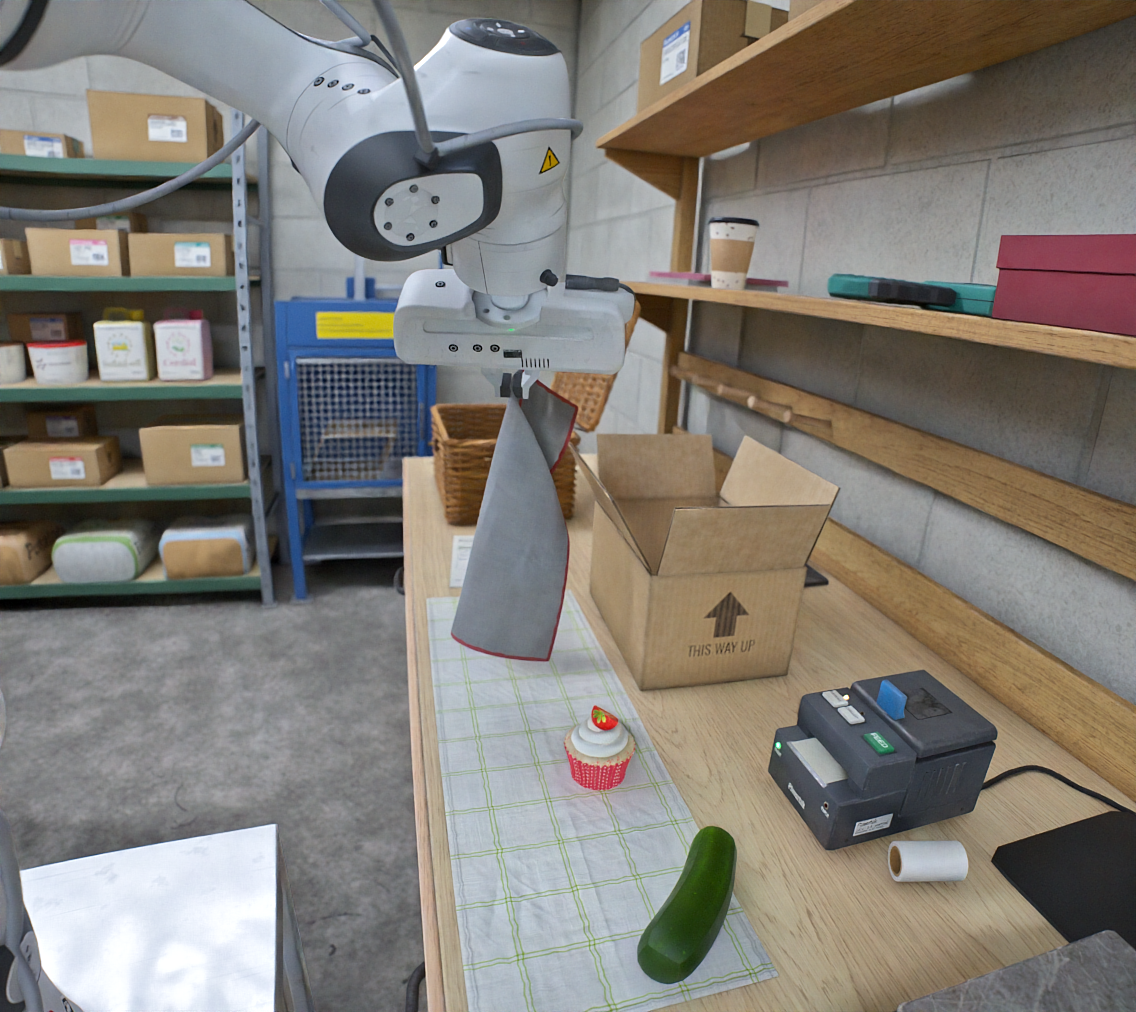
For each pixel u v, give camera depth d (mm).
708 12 1061
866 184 1077
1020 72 769
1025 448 806
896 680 651
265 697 2142
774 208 1366
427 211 395
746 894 521
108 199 2534
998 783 654
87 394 2299
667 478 1031
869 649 919
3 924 365
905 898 517
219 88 384
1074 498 693
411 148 368
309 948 1311
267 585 2745
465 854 545
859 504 1143
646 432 2175
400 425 3114
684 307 1746
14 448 2332
